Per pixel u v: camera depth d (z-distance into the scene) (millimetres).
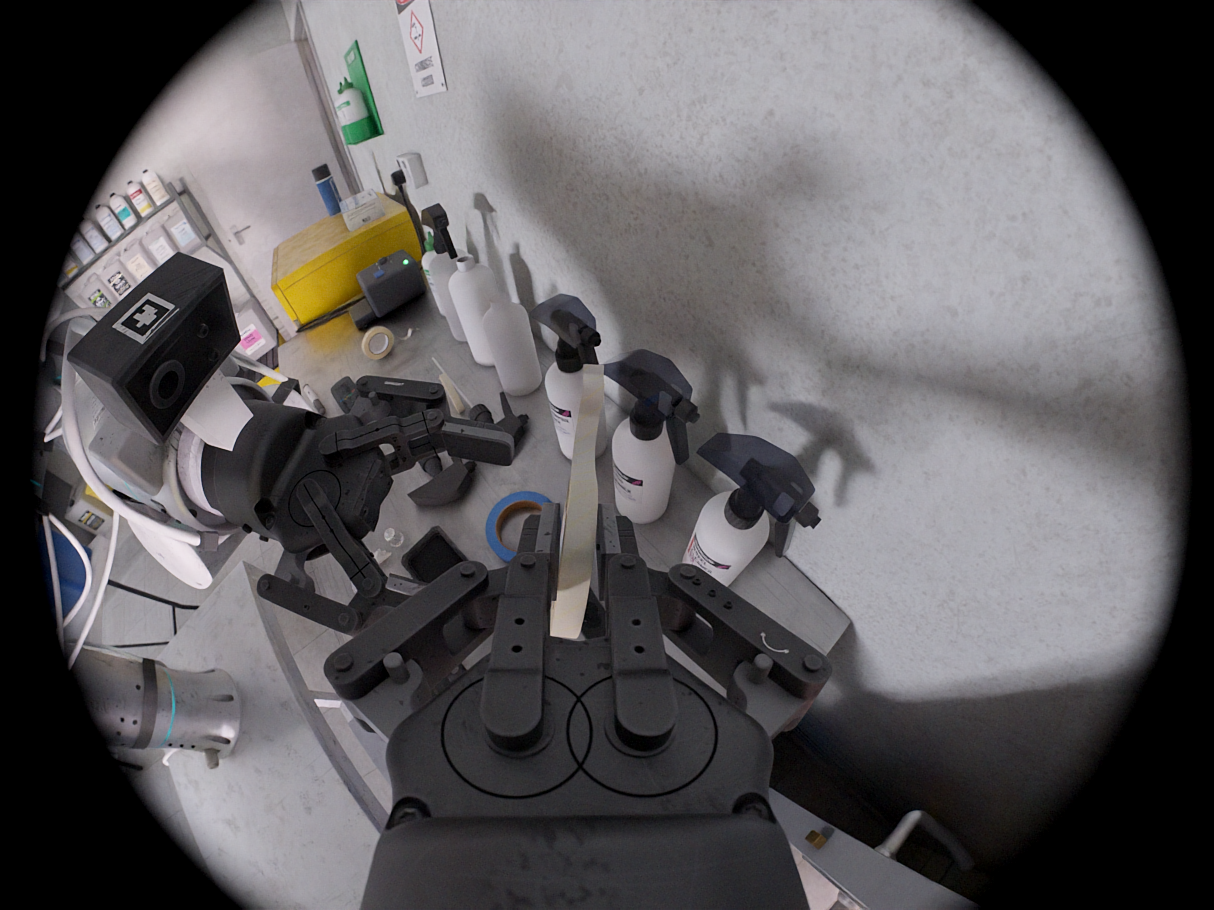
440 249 586
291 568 138
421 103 496
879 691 450
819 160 177
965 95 88
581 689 77
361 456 170
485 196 550
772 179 213
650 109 238
